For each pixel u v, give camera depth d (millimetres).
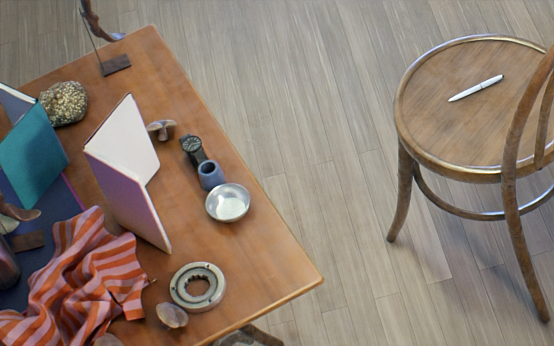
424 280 2784
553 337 2652
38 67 3362
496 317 2700
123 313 1906
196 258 1978
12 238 2016
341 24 3400
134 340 1869
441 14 3401
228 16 3455
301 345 2677
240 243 1996
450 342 2661
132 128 2008
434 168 2459
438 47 2675
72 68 2314
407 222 2905
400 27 3376
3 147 1952
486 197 2942
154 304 1917
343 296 2766
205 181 2059
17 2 3568
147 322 1892
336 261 2837
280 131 3135
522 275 2775
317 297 2768
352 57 3307
